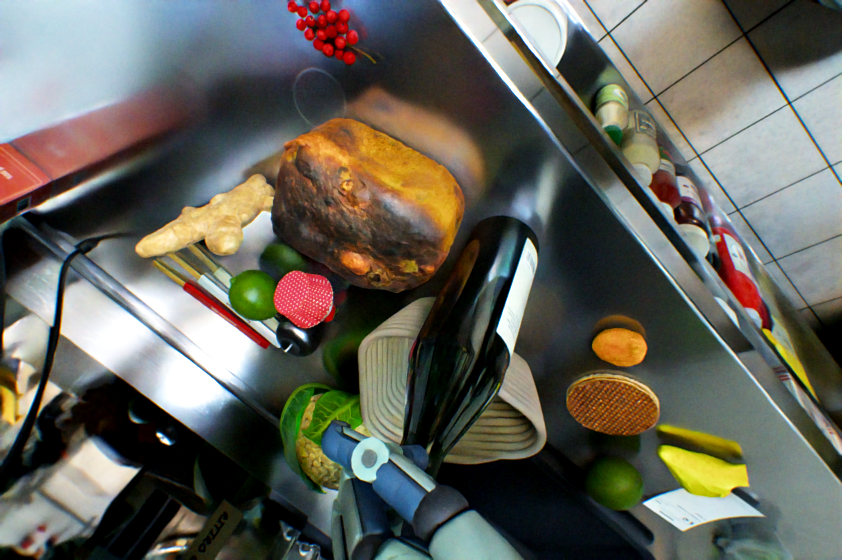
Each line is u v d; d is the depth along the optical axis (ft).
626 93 2.962
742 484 1.564
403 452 0.610
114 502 2.096
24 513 1.890
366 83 1.242
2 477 1.722
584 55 2.915
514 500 2.353
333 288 1.832
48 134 1.878
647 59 3.453
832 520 1.633
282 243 1.774
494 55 1.115
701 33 3.242
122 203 1.990
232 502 2.414
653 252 1.263
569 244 1.324
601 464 1.781
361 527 0.447
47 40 1.561
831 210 3.635
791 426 1.443
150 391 2.391
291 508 2.598
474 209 1.367
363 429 1.982
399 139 1.312
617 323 1.437
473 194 1.336
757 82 3.301
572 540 2.394
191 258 2.061
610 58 2.909
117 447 2.195
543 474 2.106
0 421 1.967
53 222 2.303
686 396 1.520
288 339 1.830
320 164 1.145
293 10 1.142
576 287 1.408
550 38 2.506
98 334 2.352
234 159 1.591
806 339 3.565
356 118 1.320
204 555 2.228
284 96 1.361
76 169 1.957
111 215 2.078
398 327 1.375
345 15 1.127
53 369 2.168
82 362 2.256
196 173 1.704
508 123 1.171
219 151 1.593
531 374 1.629
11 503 1.878
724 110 3.478
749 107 3.410
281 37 1.248
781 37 3.103
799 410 1.591
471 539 0.399
